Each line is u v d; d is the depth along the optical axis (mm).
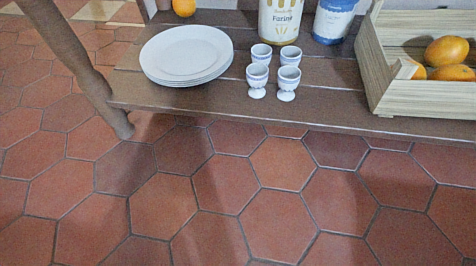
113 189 616
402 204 557
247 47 695
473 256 491
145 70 586
